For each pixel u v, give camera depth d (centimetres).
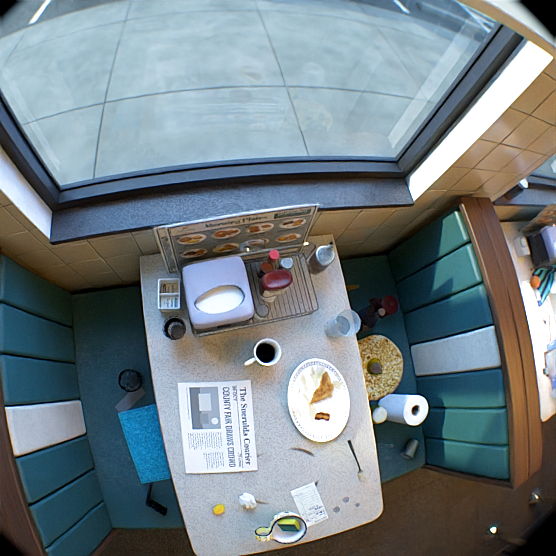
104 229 89.4
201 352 103.7
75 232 87.6
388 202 107.0
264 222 92.0
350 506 94.1
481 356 99.7
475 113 70.3
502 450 84.6
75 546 67.4
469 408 106.2
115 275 129.7
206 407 98.1
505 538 139.2
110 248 103.8
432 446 125.4
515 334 90.2
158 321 104.4
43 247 90.2
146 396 122.5
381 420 122.7
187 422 95.7
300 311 108.7
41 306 98.9
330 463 98.5
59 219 87.9
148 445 116.0
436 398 124.9
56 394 96.5
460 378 110.6
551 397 118.7
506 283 95.5
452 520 160.6
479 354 100.7
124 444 114.6
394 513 160.0
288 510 91.4
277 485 93.9
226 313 88.3
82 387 118.5
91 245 98.5
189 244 92.1
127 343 127.5
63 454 87.6
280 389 104.0
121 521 102.6
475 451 98.2
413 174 106.6
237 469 93.3
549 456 183.8
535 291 133.1
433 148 92.6
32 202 74.1
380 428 132.2
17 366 76.3
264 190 100.7
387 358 140.8
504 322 90.7
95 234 88.6
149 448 115.7
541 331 128.4
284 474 95.4
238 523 87.6
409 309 143.2
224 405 99.2
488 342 96.4
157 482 111.9
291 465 96.7
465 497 167.1
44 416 84.0
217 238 93.2
